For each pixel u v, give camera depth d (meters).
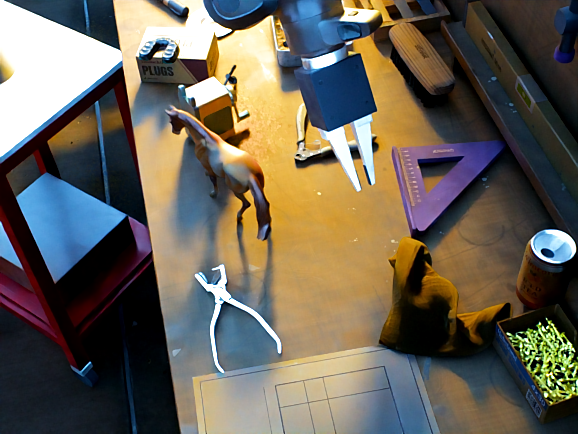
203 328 1.151
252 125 1.424
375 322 1.142
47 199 2.130
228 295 1.171
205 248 1.247
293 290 1.186
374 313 1.152
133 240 2.148
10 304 2.054
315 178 1.332
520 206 1.268
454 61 1.470
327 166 1.348
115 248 2.095
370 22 1.073
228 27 1.124
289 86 1.487
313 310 1.161
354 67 1.130
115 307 2.062
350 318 1.149
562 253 1.066
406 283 1.126
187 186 1.335
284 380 1.088
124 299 2.082
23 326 2.256
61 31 1.765
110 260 2.099
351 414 1.051
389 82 1.480
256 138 1.402
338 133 1.168
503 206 1.270
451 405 1.053
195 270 1.220
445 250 1.219
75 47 1.724
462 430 1.029
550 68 1.233
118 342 2.205
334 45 1.100
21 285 2.075
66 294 2.002
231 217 1.286
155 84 1.512
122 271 2.087
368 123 1.184
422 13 1.602
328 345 1.122
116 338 2.214
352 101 1.141
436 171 1.327
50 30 1.770
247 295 1.185
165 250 1.249
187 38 1.501
